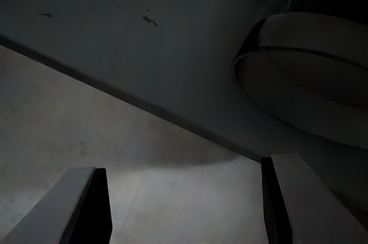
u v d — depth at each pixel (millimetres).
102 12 341
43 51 330
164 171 611
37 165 586
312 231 102
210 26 353
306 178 124
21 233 109
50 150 591
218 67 349
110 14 341
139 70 339
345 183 353
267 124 349
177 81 343
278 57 307
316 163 351
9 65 597
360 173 356
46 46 331
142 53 341
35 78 600
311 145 353
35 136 591
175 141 619
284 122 352
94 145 601
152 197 604
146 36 344
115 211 594
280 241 110
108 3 342
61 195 125
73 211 117
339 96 320
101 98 611
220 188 620
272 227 121
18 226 112
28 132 590
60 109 600
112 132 607
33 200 580
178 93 342
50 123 596
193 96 343
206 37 351
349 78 300
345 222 104
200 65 347
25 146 587
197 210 611
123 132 609
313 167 351
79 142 598
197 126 342
